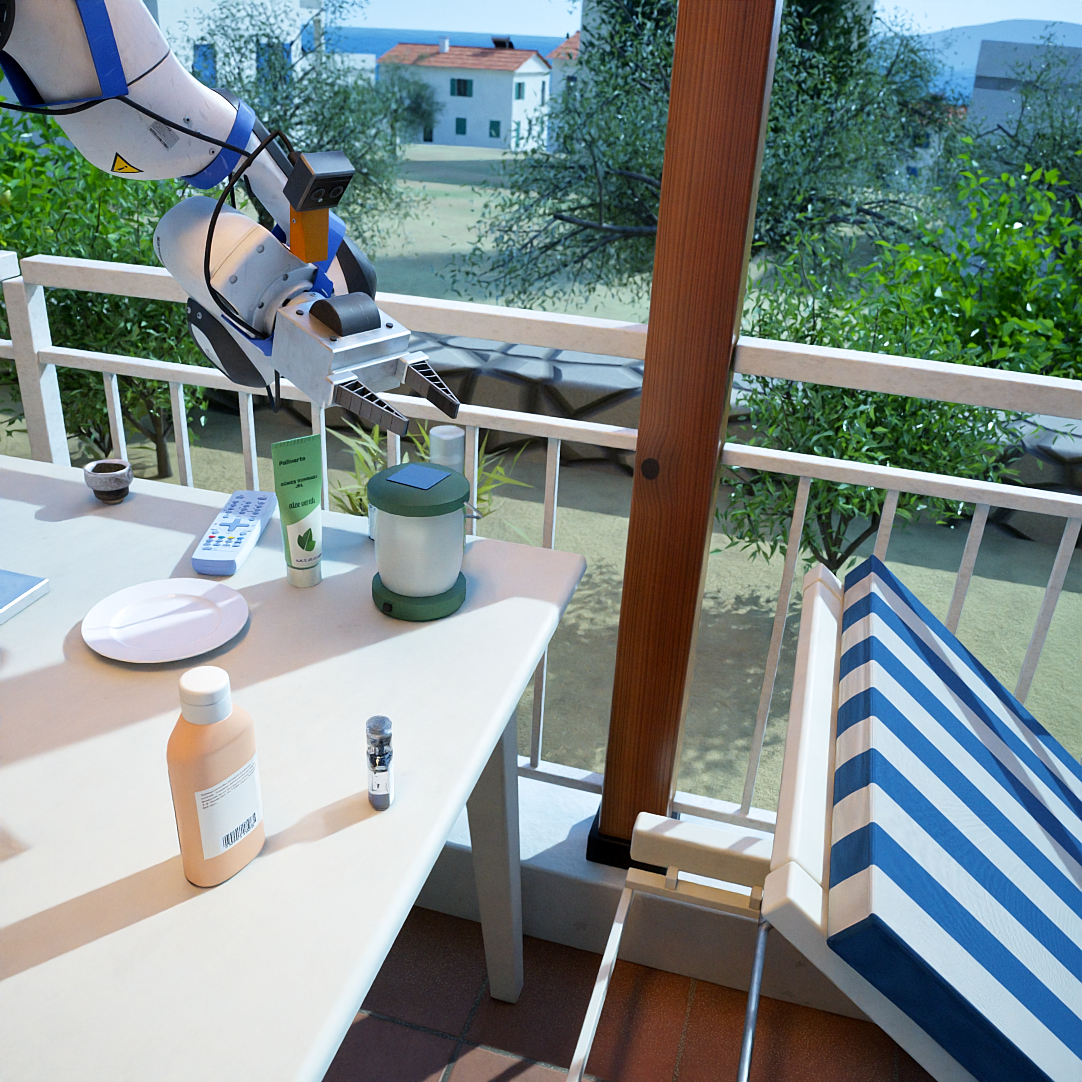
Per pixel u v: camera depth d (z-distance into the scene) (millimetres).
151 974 647
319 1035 616
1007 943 749
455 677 967
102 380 2845
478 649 1013
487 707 927
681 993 1514
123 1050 597
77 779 810
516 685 966
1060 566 1210
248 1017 624
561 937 1576
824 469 1235
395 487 1006
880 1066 1413
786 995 1498
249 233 805
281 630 1025
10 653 962
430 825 786
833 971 694
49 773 814
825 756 844
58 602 1050
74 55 751
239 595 1054
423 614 1046
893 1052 1435
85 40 748
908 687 937
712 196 1105
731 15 1024
